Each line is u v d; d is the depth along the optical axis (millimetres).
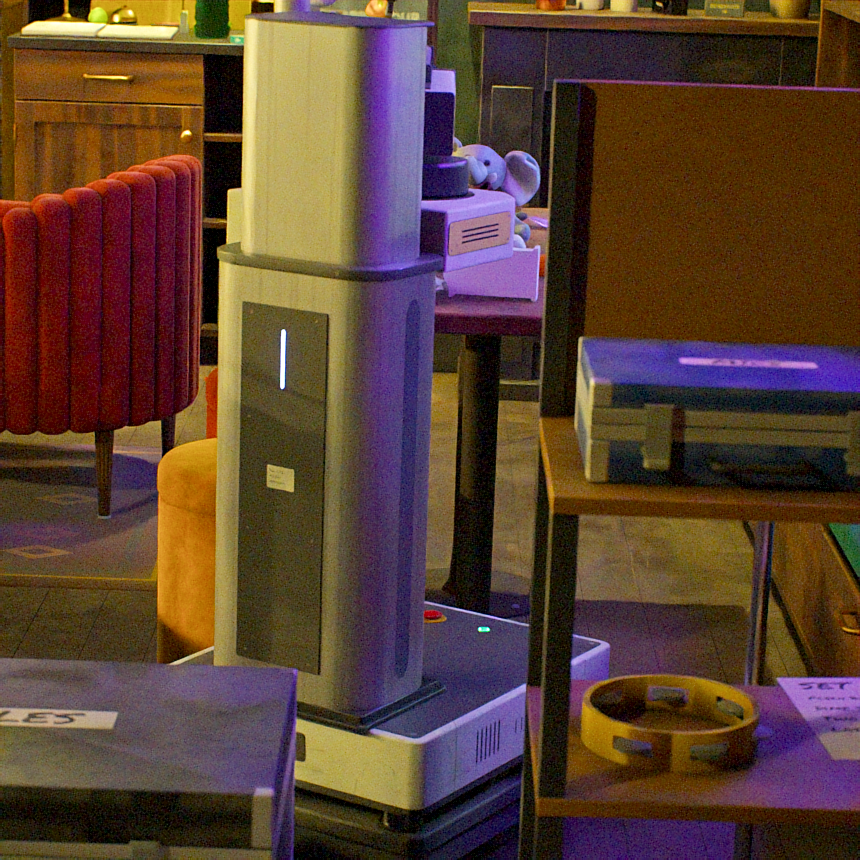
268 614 3476
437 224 3449
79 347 5197
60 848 2641
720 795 2670
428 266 3384
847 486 2619
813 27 6418
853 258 2893
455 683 3627
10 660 3025
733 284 2902
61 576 4927
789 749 2815
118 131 6792
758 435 2606
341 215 3317
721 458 2614
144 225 5228
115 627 4634
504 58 6488
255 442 3434
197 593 4047
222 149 7284
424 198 3542
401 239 3367
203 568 4031
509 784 3625
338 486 3373
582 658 3762
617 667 4501
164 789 2630
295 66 3313
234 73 7231
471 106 6825
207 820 2633
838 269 2896
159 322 5324
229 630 3524
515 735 3608
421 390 3423
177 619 4087
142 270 5248
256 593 3481
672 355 2747
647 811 2644
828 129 2858
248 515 3464
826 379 2646
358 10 9839
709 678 4458
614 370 2656
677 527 5456
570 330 2918
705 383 2606
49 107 6773
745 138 2862
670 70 6489
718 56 6478
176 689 2942
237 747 2759
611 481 2622
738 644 4656
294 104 3326
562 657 2610
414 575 3484
